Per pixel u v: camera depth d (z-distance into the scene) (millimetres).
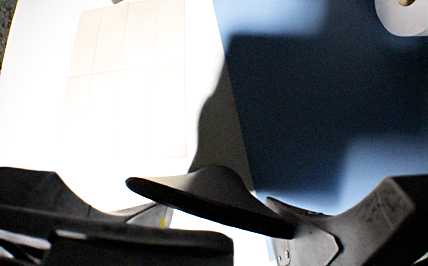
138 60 193
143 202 164
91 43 200
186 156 171
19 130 181
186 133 176
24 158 174
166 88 185
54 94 188
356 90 181
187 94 184
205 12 205
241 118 177
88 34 203
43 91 190
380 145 163
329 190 152
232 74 187
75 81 190
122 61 193
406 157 166
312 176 165
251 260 152
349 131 170
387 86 181
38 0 222
